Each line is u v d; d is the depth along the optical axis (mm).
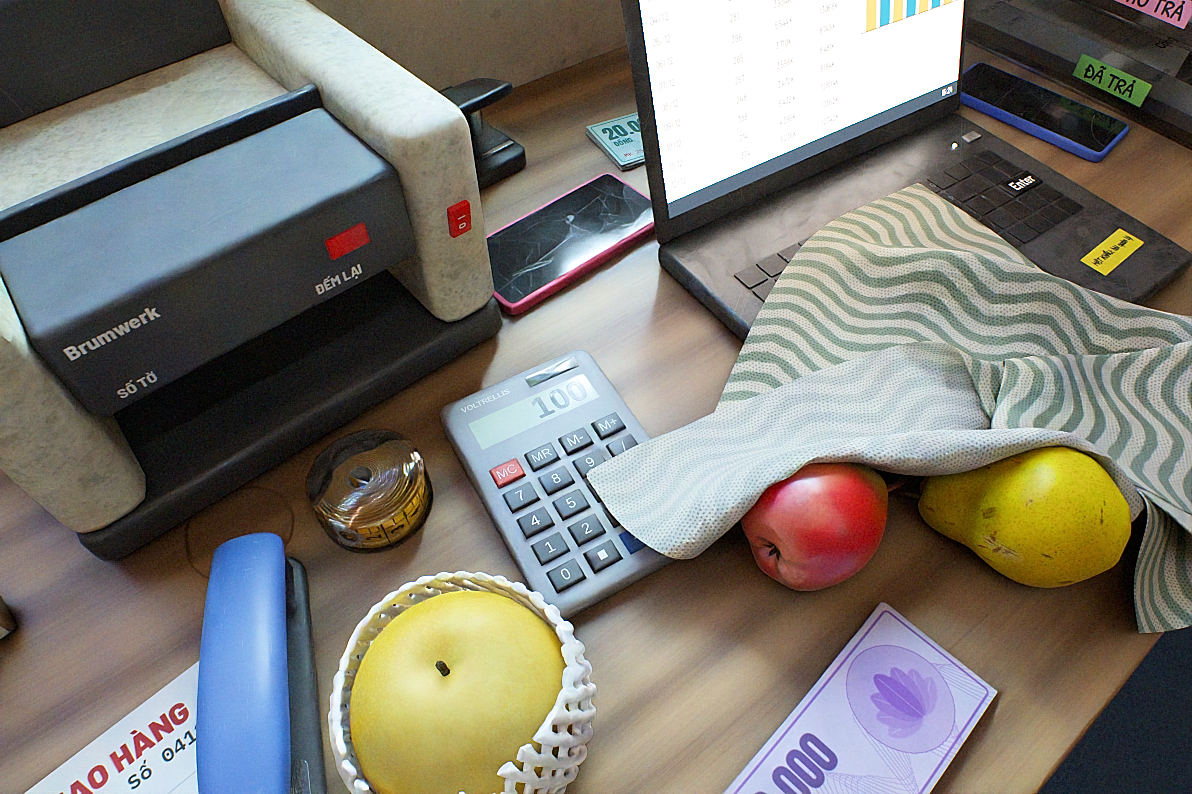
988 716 344
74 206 352
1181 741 602
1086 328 464
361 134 387
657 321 506
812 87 534
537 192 596
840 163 591
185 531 407
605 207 568
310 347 452
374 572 392
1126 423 428
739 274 507
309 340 456
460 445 421
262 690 297
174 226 339
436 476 430
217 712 290
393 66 401
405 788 262
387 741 263
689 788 327
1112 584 385
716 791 326
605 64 725
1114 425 427
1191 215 581
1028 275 469
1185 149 640
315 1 543
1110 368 454
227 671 302
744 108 509
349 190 357
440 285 433
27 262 325
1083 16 764
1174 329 462
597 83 703
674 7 448
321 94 403
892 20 548
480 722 262
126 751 334
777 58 506
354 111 382
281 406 424
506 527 392
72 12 412
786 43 505
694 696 352
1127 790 571
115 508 366
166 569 393
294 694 344
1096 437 420
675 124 485
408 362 450
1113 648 363
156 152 364
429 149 365
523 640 285
